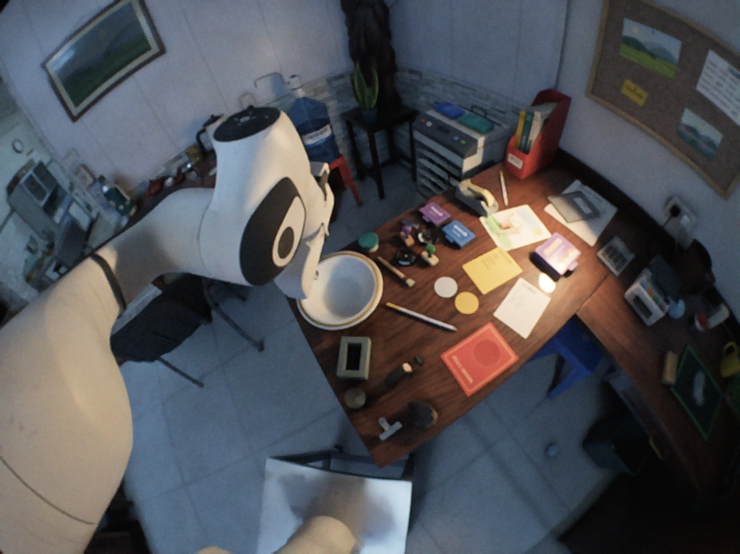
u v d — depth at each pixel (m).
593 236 0.739
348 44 1.362
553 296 0.664
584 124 0.753
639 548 0.323
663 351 0.502
